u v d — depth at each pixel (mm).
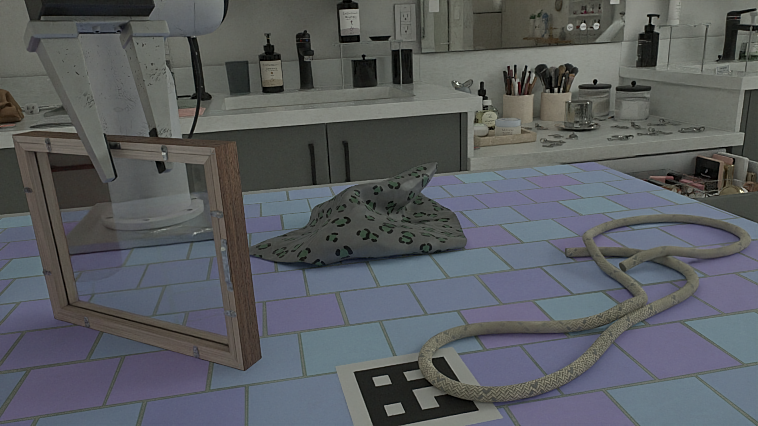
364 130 1452
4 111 1416
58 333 494
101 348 467
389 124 1461
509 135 1656
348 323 487
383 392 392
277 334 475
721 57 2213
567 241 643
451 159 1521
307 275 587
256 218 778
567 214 732
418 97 1515
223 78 1863
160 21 444
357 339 461
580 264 581
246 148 1404
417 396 386
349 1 1798
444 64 1999
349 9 1791
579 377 398
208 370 428
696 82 1778
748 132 1688
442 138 1500
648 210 732
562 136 1713
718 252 574
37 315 529
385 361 428
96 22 421
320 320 494
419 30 1961
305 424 364
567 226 690
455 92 1587
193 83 1849
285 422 367
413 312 500
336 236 603
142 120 695
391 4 1919
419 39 1970
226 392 401
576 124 1787
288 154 1429
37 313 533
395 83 1898
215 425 367
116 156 422
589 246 582
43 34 393
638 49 2072
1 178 1310
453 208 779
